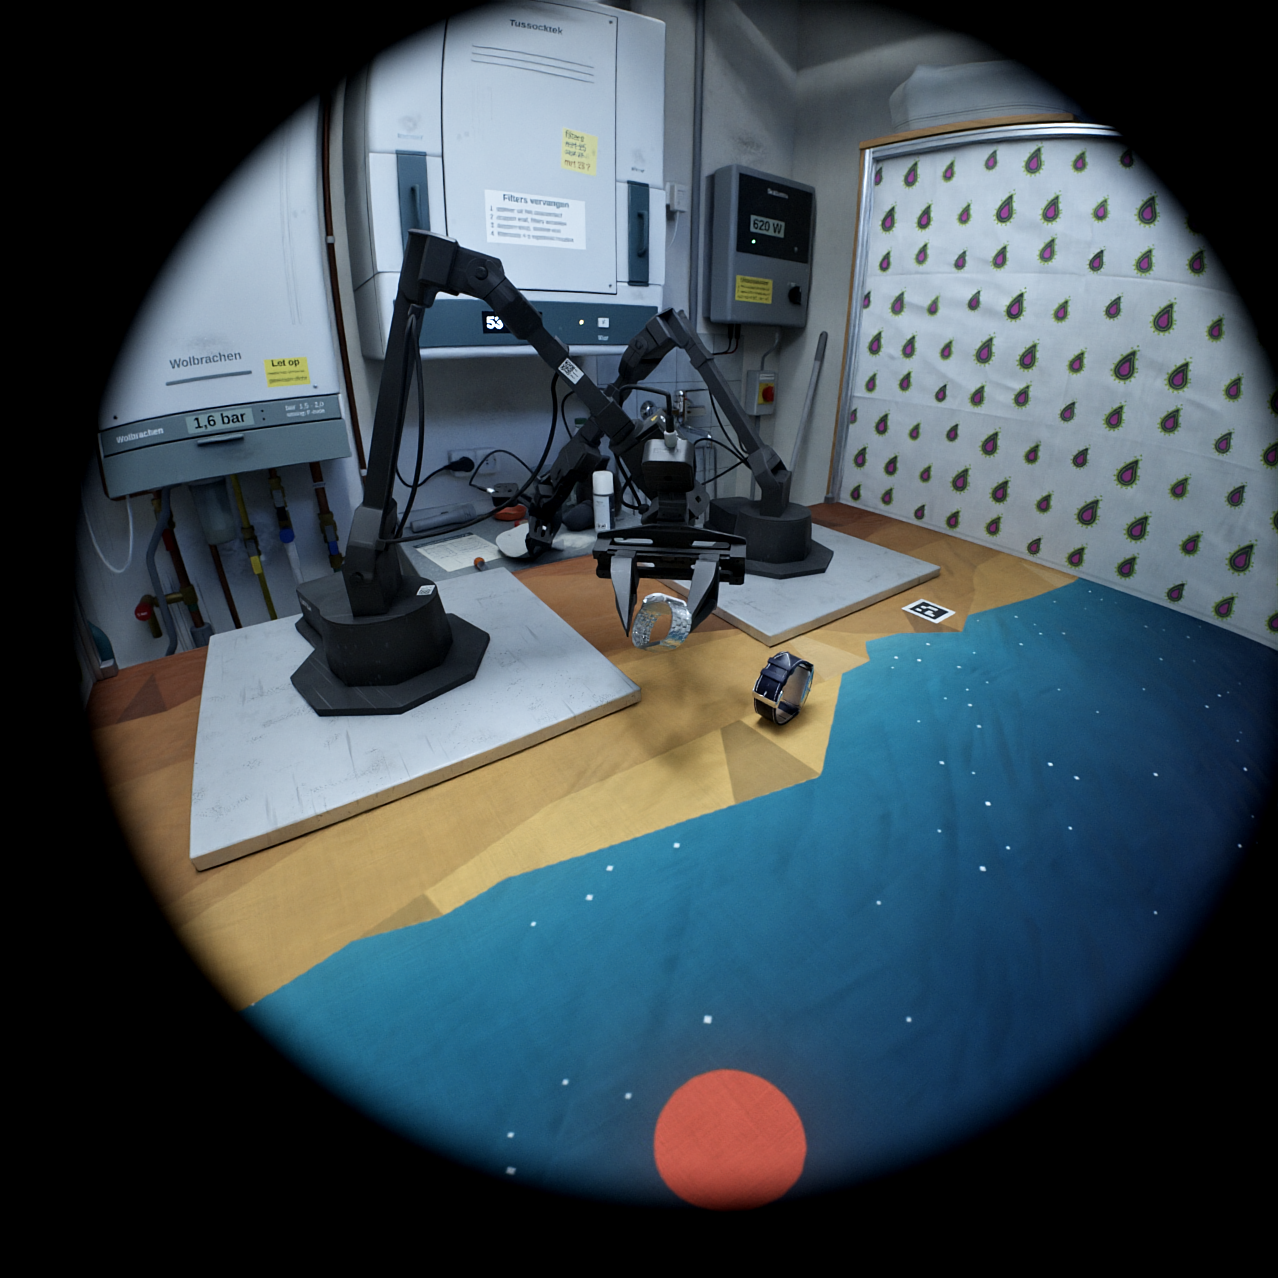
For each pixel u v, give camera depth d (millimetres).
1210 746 511
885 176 1028
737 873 394
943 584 892
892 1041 284
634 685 579
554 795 459
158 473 825
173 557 1028
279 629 662
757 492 2130
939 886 382
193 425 841
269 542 1200
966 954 332
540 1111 247
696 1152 232
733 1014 301
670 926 354
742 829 432
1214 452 724
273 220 800
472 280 436
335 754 464
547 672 598
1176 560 806
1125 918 344
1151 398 780
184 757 462
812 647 696
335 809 410
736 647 691
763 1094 260
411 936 334
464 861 393
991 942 338
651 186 1064
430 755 471
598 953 334
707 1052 281
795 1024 295
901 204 1021
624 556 514
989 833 426
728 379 1846
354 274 1063
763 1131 242
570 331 1075
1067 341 859
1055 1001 296
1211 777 469
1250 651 696
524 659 620
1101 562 905
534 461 1541
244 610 1211
